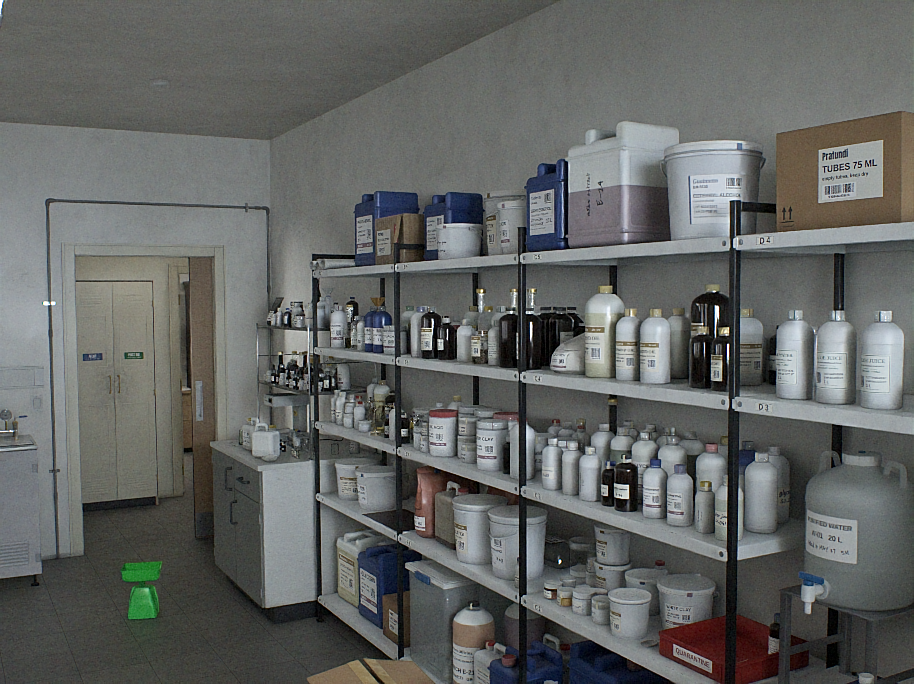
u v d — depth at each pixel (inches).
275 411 286.85
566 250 122.62
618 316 120.70
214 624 206.39
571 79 150.07
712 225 101.87
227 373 280.28
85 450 314.93
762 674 103.05
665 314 132.50
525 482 133.91
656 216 116.29
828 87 106.90
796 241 89.73
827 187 89.98
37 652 189.04
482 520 149.38
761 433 117.54
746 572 120.34
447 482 168.95
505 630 157.20
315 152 250.69
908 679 99.87
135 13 156.21
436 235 157.34
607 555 131.03
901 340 84.71
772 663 103.80
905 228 79.38
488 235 149.98
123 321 319.30
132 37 170.58
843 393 89.16
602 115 143.46
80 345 312.88
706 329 106.60
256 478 205.20
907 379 99.27
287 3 152.34
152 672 179.24
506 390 170.15
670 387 108.01
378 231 182.02
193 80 205.20
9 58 183.39
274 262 283.42
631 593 118.59
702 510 105.55
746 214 102.34
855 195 87.36
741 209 96.94
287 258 272.90
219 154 277.17
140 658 186.33
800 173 92.65
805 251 100.99
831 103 106.63
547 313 143.98
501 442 144.93
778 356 95.08
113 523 300.69
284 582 207.18
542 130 157.65
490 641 151.19
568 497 125.66
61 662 183.86
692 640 114.04
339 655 188.23
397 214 187.68
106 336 316.71
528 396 163.89
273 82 208.25
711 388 103.55
